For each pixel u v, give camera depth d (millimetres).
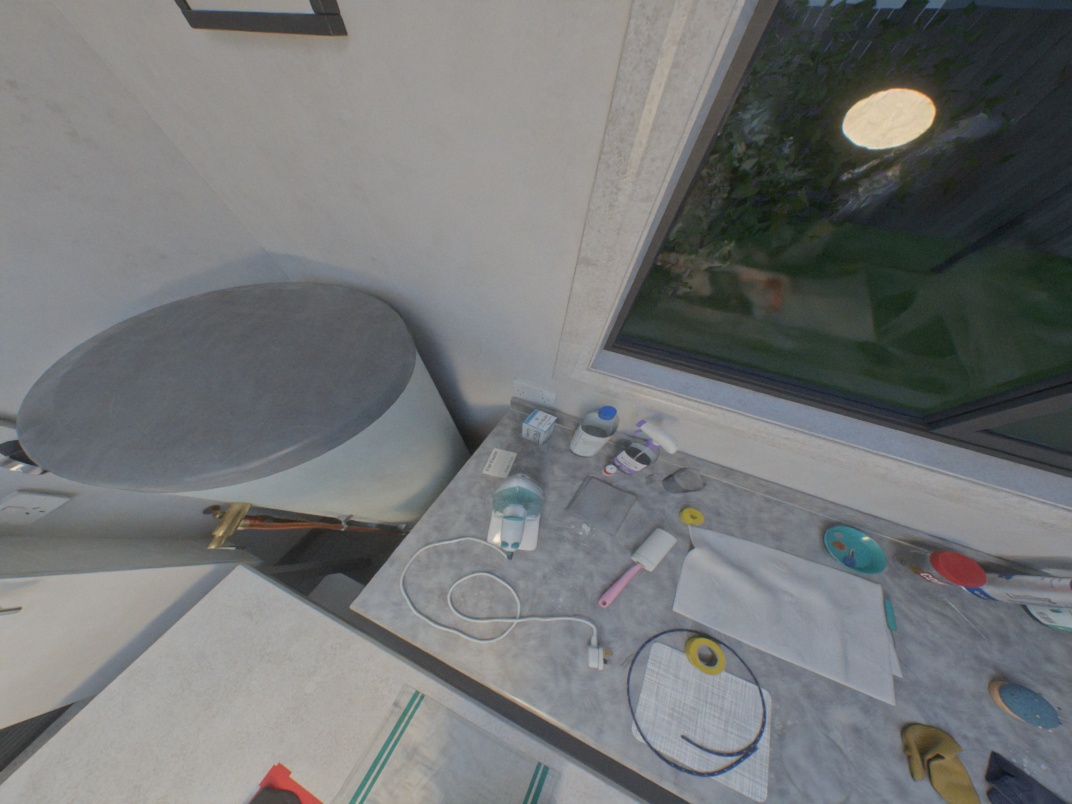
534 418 754
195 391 418
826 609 602
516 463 798
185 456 363
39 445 372
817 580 636
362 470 531
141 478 351
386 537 1458
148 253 552
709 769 477
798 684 541
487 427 1234
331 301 556
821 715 518
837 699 530
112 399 408
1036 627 600
